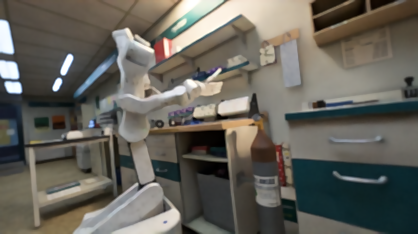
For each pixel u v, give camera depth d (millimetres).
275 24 1403
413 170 509
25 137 5924
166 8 2342
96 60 3769
